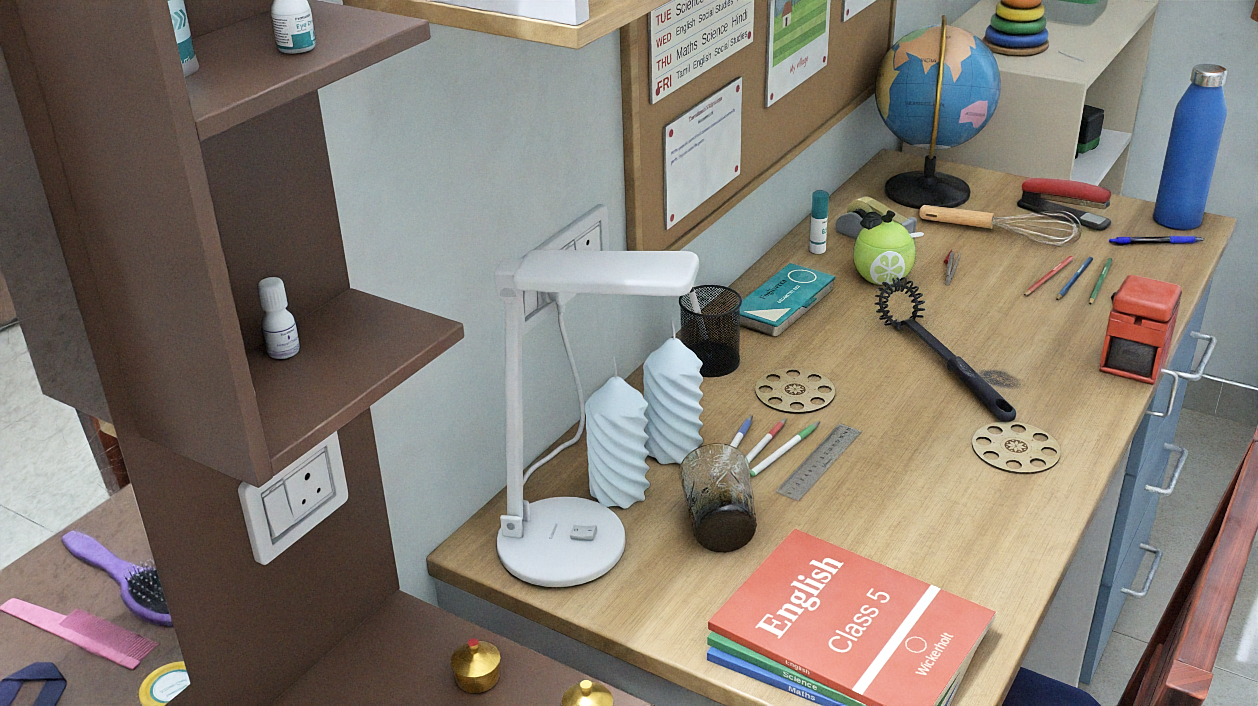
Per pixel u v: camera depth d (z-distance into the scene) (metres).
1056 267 1.881
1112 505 1.895
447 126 1.229
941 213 2.017
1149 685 1.377
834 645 1.211
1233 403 2.807
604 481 1.436
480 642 1.217
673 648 1.260
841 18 1.955
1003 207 2.072
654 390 1.466
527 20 0.970
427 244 1.250
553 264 1.204
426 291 1.269
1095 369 1.660
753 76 1.746
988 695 1.196
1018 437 1.534
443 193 1.251
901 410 1.594
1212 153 1.920
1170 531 2.520
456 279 1.306
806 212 2.071
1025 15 2.211
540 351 1.483
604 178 1.503
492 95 1.276
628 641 1.270
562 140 1.406
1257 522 1.171
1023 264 1.907
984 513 1.420
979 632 1.220
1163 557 2.456
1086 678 2.083
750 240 1.910
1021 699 1.529
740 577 1.344
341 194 1.128
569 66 1.379
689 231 1.700
